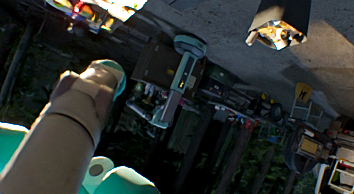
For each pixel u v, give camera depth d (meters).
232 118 5.485
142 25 3.885
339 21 1.528
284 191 9.716
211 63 4.625
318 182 3.532
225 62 4.152
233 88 6.320
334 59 2.151
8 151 0.056
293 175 9.692
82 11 1.443
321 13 1.562
